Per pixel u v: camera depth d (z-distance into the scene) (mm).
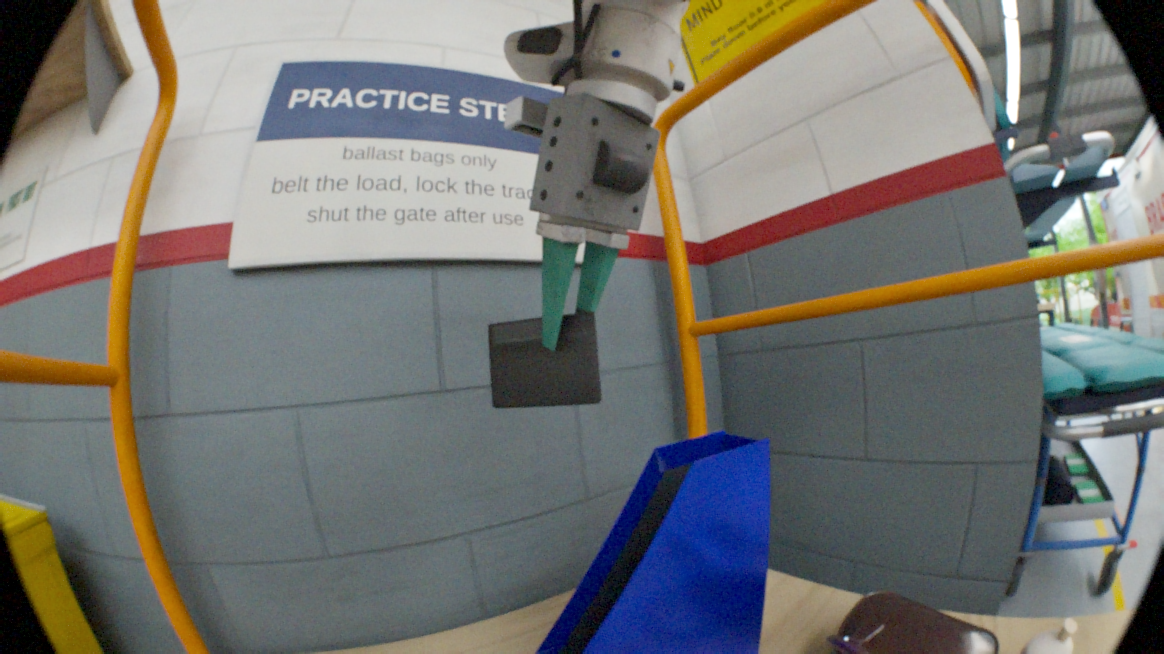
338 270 444
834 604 374
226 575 285
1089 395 217
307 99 395
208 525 288
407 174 489
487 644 421
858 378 545
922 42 299
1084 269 116
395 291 488
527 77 250
